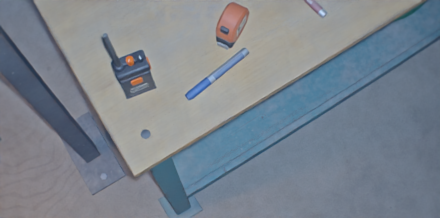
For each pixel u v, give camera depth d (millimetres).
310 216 1925
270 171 1968
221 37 1155
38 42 2108
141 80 1089
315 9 1194
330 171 1965
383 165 1967
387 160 1971
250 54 1181
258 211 1932
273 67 1173
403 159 1971
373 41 1892
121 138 1138
